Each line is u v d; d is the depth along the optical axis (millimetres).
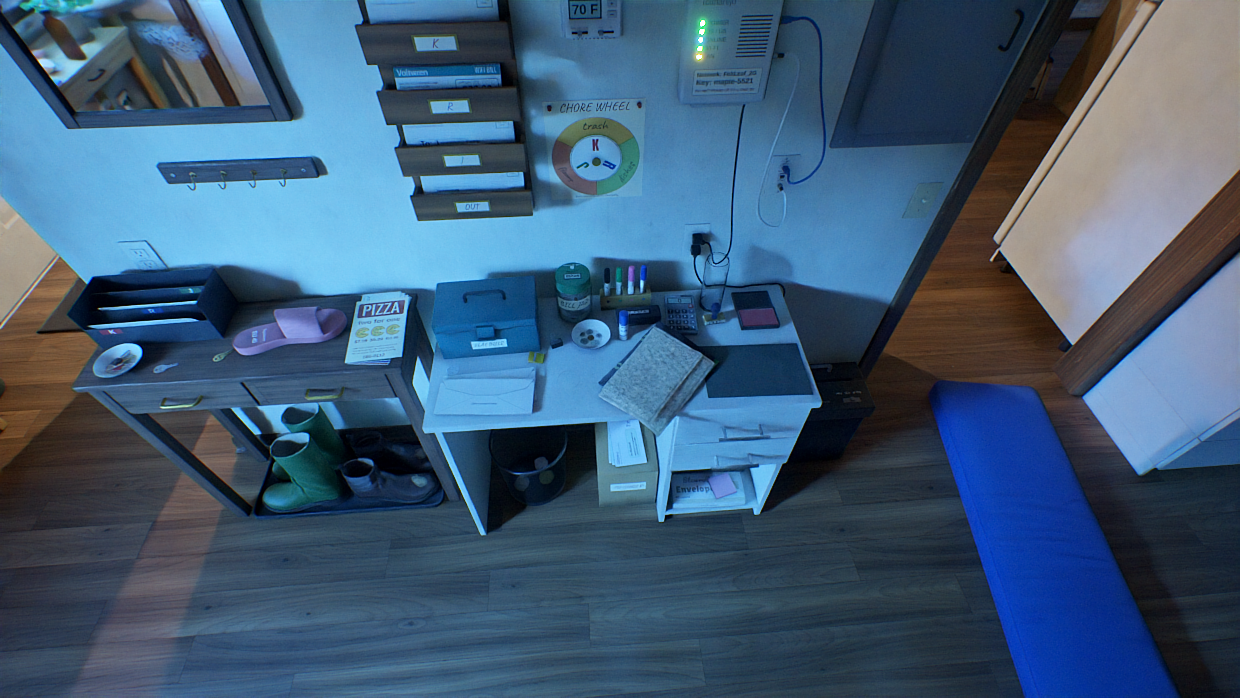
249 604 1850
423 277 1633
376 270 1600
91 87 1161
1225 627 1818
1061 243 2458
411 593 1874
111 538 1986
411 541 1984
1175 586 1898
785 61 1245
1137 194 2112
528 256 1605
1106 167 2229
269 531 2005
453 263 1602
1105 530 2020
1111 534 2011
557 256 1613
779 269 1721
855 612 1842
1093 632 1720
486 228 1520
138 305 1462
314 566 1928
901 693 1698
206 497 2085
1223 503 2087
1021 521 1942
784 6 1160
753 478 2037
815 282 1776
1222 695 1699
